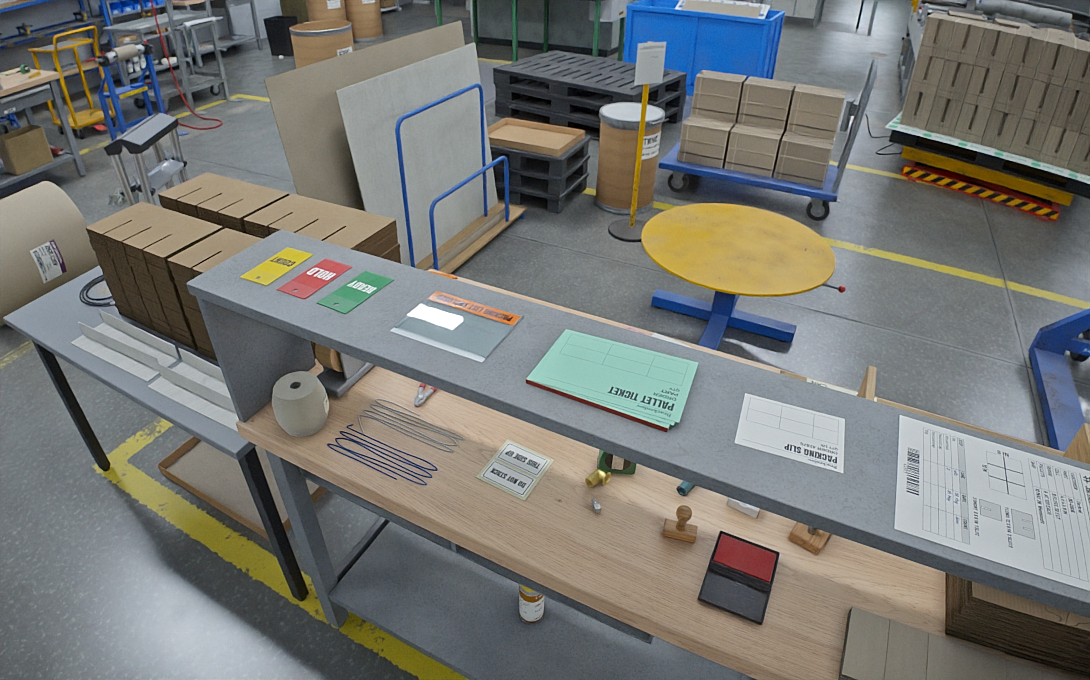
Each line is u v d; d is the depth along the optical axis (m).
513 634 1.629
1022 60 3.979
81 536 2.065
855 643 0.919
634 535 1.119
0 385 2.724
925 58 4.384
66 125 4.643
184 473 2.311
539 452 1.285
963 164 4.479
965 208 4.382
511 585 1.750
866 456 0.794
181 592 1.911
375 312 1.069
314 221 1.761
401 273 1.178
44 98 4.430
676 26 6.419
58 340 1.795
